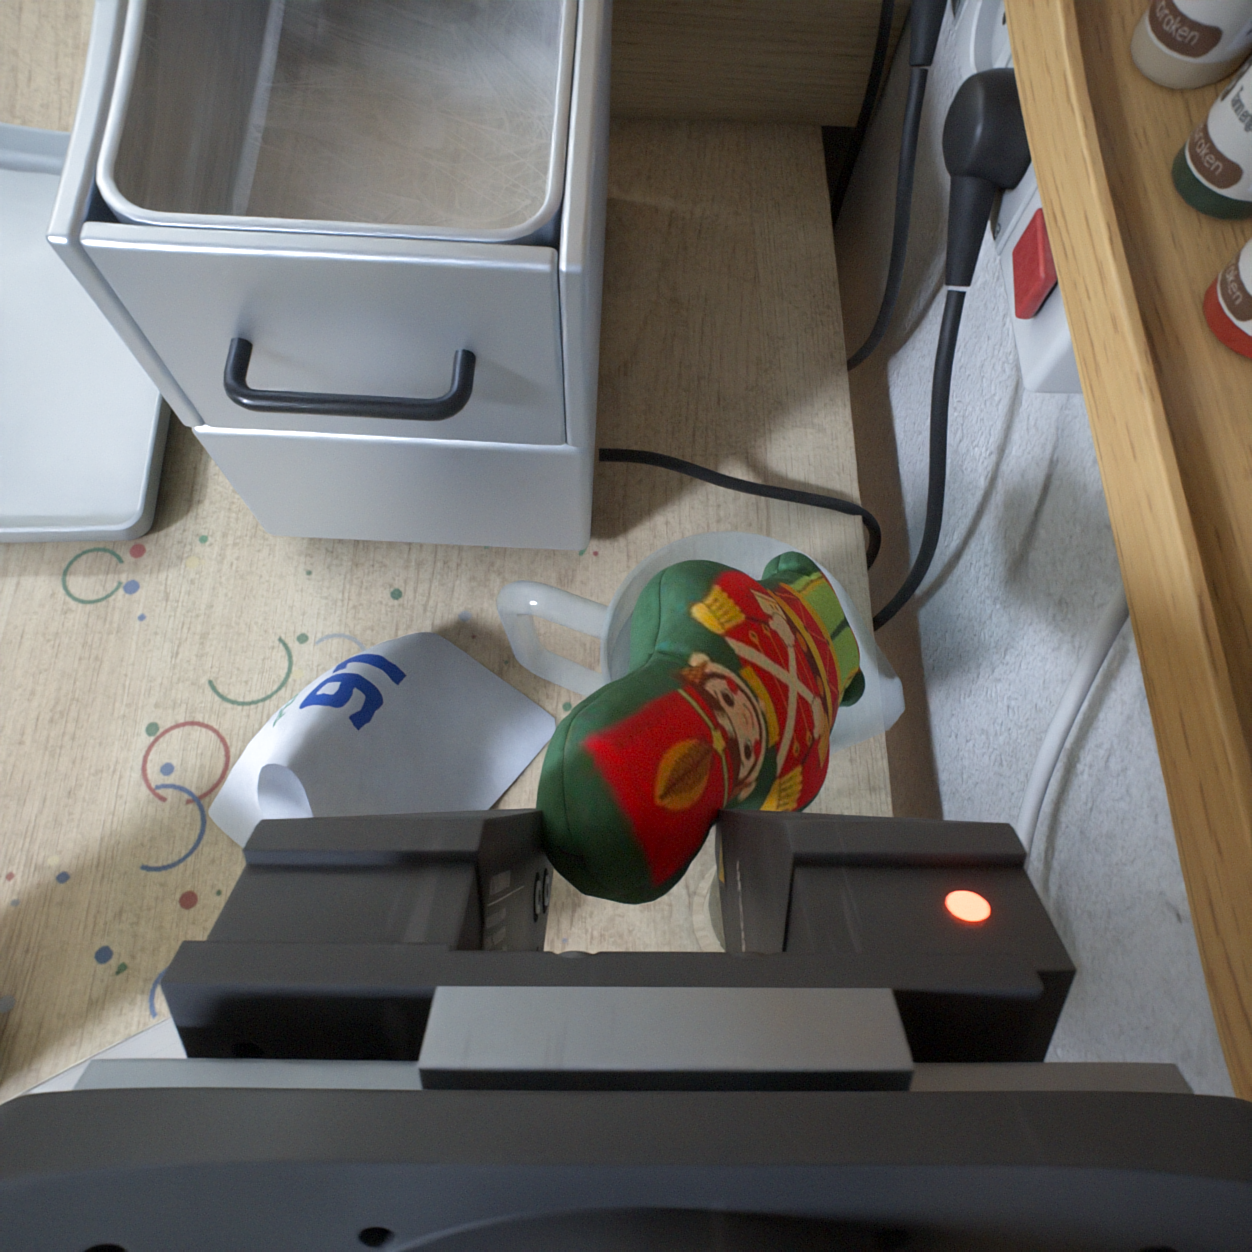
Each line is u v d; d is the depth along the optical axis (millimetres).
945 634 485
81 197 290
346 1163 66
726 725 194
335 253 287
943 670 488
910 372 544
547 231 300
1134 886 314
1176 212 206
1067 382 305
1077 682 307
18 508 488
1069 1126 69
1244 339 188
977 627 446
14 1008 407
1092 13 226
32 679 459
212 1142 67
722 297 565
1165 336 194
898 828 101
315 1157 66
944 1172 67
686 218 585
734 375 545
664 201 589
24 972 412
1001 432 422
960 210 322
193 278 297
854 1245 72
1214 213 203
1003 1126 69
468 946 95
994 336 430
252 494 434
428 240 291
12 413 508
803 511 516
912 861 98
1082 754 349
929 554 423
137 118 309
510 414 366
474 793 442
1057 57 214
